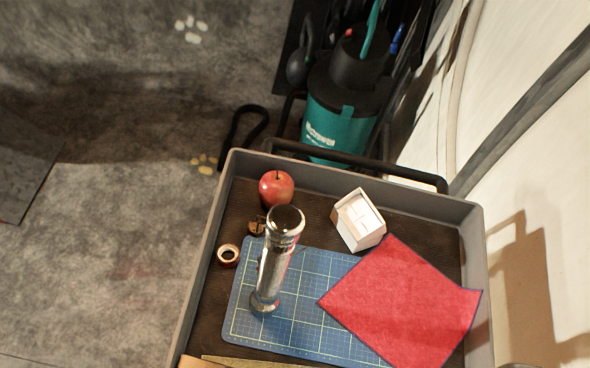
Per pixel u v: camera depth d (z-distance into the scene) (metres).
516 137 0.822
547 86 0.773
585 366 0.540
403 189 0.649
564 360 0.568
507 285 0.727
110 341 1.455
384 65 1.387
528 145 0.790
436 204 0.660
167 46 2.150
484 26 1.195
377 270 0.639
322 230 0.670
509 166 0.818
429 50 1.586
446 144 1.087
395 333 0.596
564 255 0.620
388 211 0.696
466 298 0.621
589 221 0.608
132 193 1.727
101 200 1.703
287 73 2.004
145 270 1.580
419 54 1.184
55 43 2.072
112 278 1.557
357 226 0.642
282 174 0.633
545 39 0.903
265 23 2.271
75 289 1.529
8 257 1.569
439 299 0.629
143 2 2.244
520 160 0.793
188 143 1.865
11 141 1.711
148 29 2.183
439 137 1.145
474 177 0.906
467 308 0.613
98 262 1.582
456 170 1.047
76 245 1.607
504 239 0.767
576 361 0.552
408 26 2.225
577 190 0.648
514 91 0.911
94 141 1.842
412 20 2.237
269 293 0.535
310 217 0.679
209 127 1.917
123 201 1.707
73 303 1.506
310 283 0.625
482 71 1.088
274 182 0.623
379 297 0.619
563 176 0.682
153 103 1.969
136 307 1.515
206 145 1.866
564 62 0.767
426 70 1.538
